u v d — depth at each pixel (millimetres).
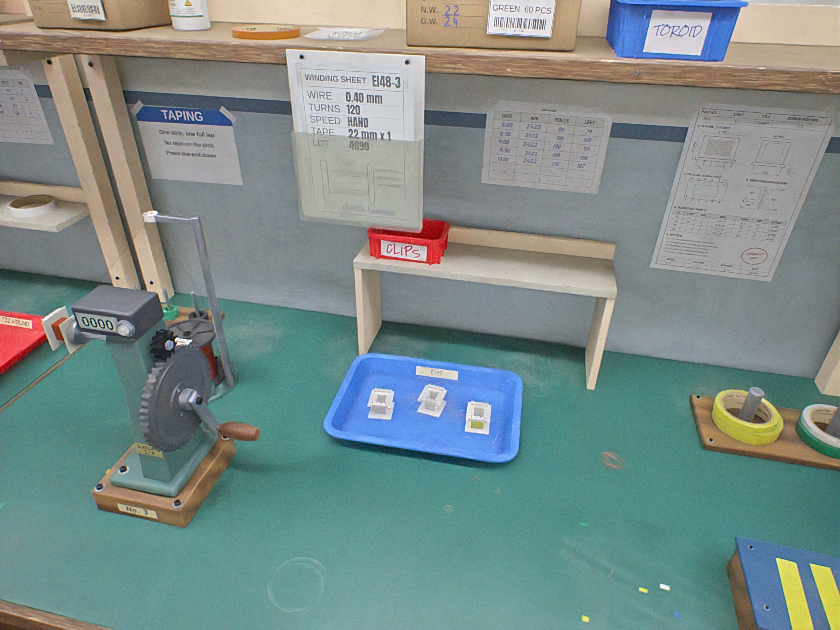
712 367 1115
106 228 1218
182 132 1122
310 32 851
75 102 1084
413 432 948
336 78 716
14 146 1231
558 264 1012
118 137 1093
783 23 791
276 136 1084
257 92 1047
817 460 891
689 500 839
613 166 977
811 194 931
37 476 860
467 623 679
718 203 969
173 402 729
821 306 1026
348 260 1196
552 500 836
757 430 906
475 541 775
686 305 1082
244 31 766
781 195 940
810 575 673
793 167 914
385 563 745
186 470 803
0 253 1411
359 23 913
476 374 1049
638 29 653
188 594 705
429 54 693
